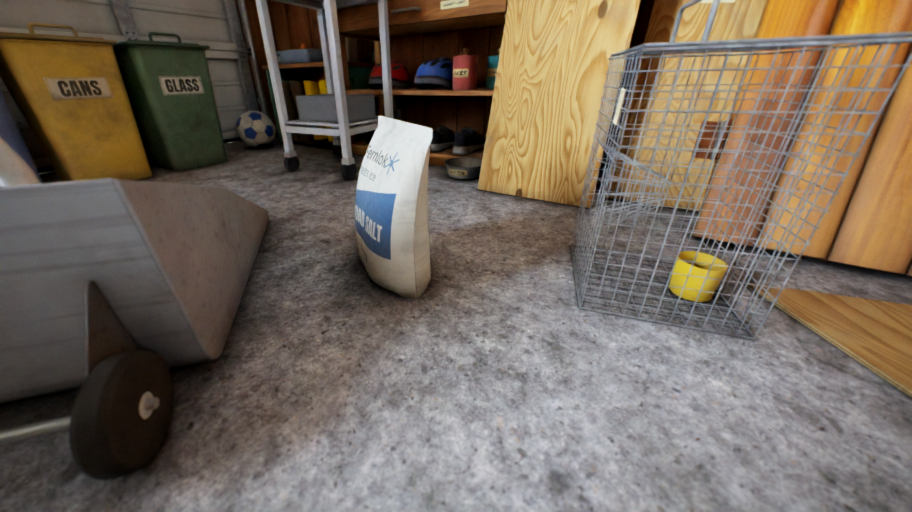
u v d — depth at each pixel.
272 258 0.776
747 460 0.355
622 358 0.485
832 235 0.694
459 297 0.626
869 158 0.661
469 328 0.548
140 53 1.319
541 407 0.416
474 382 0.452
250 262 0.726
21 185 0.303
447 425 0.397
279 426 0.399
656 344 0.508
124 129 1.339
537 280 0.672
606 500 0.324
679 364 0.473
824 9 0.669
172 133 1.479
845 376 0.449
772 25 0.710
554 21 1.010
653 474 0.344
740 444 0.370
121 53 1.345
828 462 0.351
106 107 1.278
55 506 0.328
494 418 0.404
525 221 0.944
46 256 0.336
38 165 1.535
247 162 1.690
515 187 1.134
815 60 0.686
